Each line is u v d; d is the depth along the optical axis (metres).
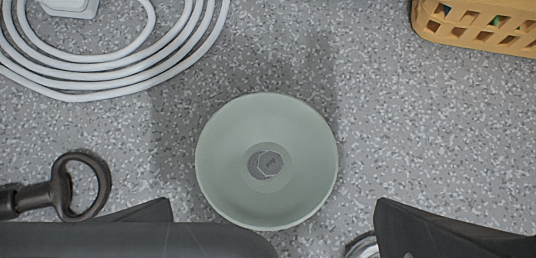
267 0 0.386
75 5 0.356
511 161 0.343
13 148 0.351
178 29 0.374
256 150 0.341
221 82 0.365
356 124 0.353
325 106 0.358
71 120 0.357
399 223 0.126
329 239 0.328
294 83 0.364
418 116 0.354
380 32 0.376
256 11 0.383
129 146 0.350
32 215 0.336
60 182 0.328
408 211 0.121
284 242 0.328
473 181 0.339
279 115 0.337
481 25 0.330
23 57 0.368
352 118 0.354
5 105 0.362
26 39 0.379
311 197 0.315
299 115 0.330
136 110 0.359
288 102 0.327
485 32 0.370
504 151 0.345
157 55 0.366
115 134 0.353
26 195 0.322
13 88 0.366
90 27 0.381
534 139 0.347
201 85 0.364
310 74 0.366
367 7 0.383
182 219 0.334
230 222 0.332
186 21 0.379
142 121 0.356
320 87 0.362
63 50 0.375
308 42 0.374
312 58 0.370
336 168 0.309
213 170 0.324
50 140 0.353
